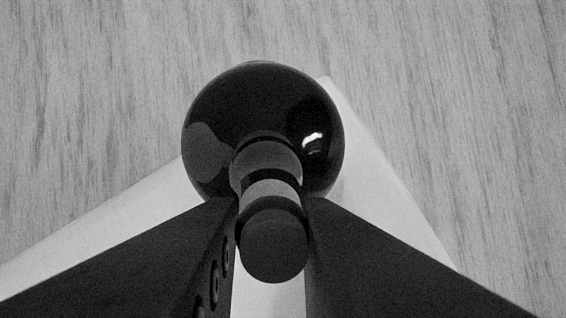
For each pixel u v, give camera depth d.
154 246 0.069
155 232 0.077
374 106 0.292
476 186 0.277
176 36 0.314
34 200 0.305
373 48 0.298
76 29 0.323
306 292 0.097
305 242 0.081
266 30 0.308
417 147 0.285
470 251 0.271
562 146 0.276
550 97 0.281
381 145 0.287
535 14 0.291
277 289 0.261
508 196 0.274
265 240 0.080
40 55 0.323
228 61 0.307
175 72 0.310
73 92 0.315
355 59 0.298
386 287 0.052
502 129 0.281
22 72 0.322
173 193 0.267
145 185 0.271
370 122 0.290
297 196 0.101
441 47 0.294
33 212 0.304
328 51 0.301
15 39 0.327
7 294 0.262
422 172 0.282
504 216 0.273
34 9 0.330
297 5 0.309
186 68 0.310
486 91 0.286
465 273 0.270
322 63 0.300
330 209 0.095
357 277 0.055
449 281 0.054
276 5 0.310
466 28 0.294
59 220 0.301
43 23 0.327
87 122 0.311
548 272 0.265
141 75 0.312
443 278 0.055
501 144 0.280
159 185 0.269
